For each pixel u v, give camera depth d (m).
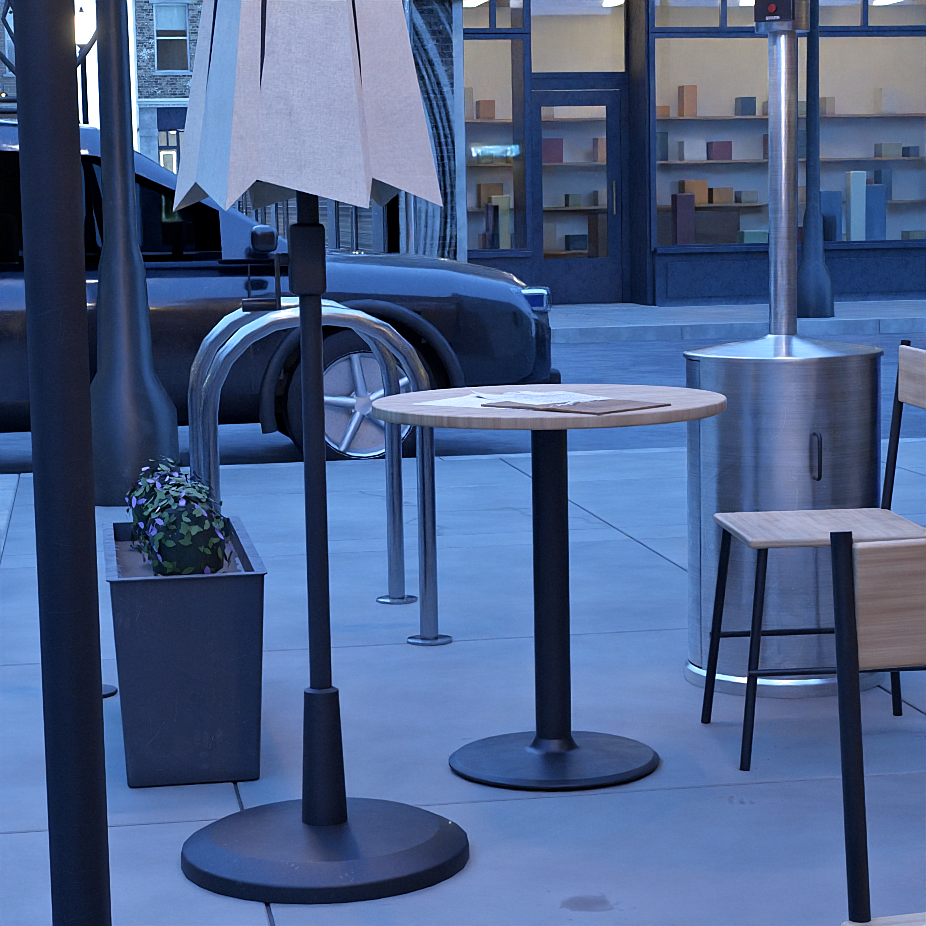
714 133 25.625
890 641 2.057
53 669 1.968
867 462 5.003
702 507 5.060
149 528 4.418
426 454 5.619
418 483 5.638
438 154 21.888
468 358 9.994
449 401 4.321
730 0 24.770
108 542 4.713
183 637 4.283
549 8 25.124
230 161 3.505
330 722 3.773
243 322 6.102
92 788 1.986
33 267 1.927
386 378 6.189
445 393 4.515
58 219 1.920
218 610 4.286
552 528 4.343
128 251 8.389
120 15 8.298
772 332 5.096
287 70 3.517
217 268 9.807
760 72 25.635
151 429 8.381
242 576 4.283
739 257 22.646
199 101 3.658
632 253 23.183
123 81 8.328
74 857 1.987
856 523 4.507
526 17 22.032
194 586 4.270
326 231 30.084
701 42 25.474
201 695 4.308
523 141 22.401
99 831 1.996
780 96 5.018
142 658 4.276
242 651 4.308
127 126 8.357
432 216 21.949
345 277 9.884
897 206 26.110
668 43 25.408
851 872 2.047
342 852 3.666
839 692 2.049
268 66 3.520
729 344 5.109
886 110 25.639
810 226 20.064
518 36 22.038
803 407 4.908
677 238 22.769
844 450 4.949
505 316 10.035
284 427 11.472
